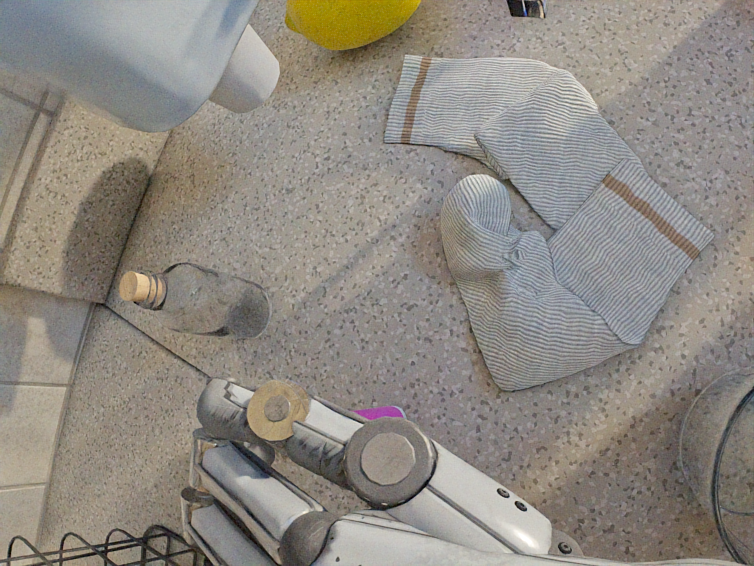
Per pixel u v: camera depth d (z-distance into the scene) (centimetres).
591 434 22.3
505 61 27.1
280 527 10.8
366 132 30.5
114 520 34.4
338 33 27.9
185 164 37.1
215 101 24.0
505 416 24.2
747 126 21.3
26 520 37.5
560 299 21.9
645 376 21.8
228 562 12.7
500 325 23.4
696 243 21.5
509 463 23.7
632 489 21.0
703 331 21.0
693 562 8.7
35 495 38.0
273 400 13.1
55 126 29.7
